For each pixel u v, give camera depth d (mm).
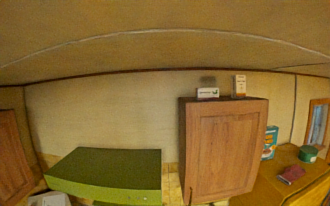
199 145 716
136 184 622
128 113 1024
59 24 179
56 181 582
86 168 732
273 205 522
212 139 709
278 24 190
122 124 1034
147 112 1025
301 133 1074
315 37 185
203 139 713
